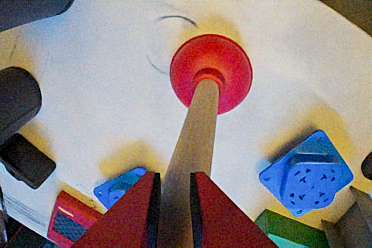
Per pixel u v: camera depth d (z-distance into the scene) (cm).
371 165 30.9
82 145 39.6
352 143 32.0
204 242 6.2
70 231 46.4
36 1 21.4
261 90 31.4
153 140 37.0
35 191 46.9
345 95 29.5
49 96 36.8
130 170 36.4
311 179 30.2
